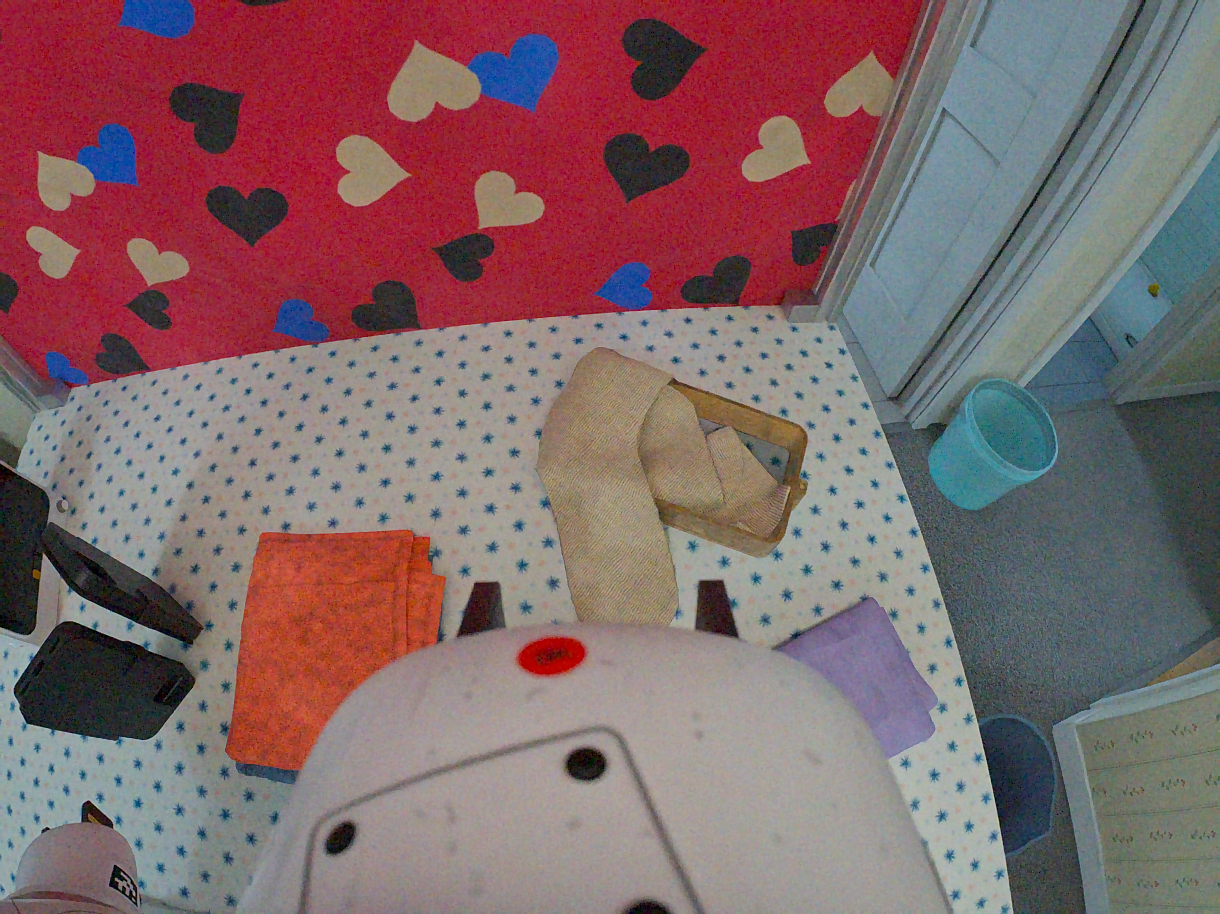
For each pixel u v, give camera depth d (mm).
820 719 52
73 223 346
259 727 335
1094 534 1475
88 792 316
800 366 560
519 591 437
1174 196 819
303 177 384
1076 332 1940
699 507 464
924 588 448
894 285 1553
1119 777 925
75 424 491
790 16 321
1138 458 1637
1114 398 1758
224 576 425
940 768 372
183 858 307
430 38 311
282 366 536
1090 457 1624
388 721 50
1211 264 1206
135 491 457
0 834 271
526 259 504
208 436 491
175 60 269
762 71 361
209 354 529
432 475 483
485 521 464
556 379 537
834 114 396
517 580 441
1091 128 782
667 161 429
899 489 495
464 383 531
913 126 382
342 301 508
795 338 578
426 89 344
